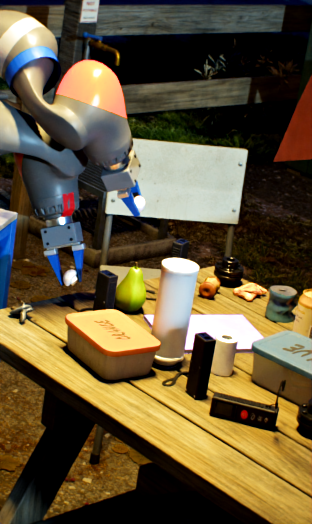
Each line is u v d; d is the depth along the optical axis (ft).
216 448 7.542
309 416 7.803
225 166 12.853
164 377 8.326
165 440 7.543
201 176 12.834
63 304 9.193
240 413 7.858
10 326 8.712
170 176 12.774
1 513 8.597
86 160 8.939
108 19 19.584
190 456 7.408
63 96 8.398
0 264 11.220
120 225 18.191
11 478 11.666
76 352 8.388
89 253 16.805
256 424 7.856
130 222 18.211
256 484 7.219
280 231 19.285
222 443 7.610
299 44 33.747
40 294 15.729
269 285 17.153
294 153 7.126
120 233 17.881
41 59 8.536
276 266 17.837
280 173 22.226
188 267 8.262
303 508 7.049
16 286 15.810
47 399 8.293
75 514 8.849
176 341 8.356
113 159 8.628
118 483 11.859
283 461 7.512
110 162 8.640
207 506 9.751
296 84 23.056
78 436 8.690
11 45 8.531
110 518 9.018
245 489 7.150
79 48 17.399
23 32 8.547
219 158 12.819
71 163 8.811
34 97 8.435
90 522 8.887
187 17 20.678
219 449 7.536
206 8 20.891
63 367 8.246
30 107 8.487
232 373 8.532
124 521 9.136
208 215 12.934
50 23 18.867
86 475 11.909
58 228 8.981
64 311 9.080
